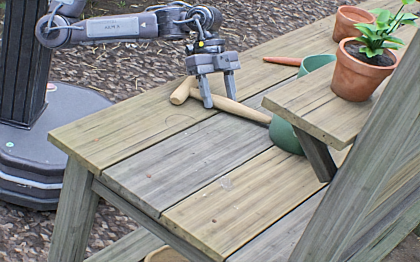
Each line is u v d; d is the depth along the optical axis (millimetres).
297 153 1512
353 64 1009
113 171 1343
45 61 2219
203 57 1544
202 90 1563
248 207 1343
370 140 978
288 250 1272
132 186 1320
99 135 1422
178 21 1569
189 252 1355
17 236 2239
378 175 993
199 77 1560
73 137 1399
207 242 1243
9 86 2194
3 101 2237
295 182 1437
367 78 1020
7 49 2110
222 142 1494
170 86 1627
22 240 2230
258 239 1278
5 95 2220
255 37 3708
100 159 1362
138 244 1893
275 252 1260
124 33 1626
